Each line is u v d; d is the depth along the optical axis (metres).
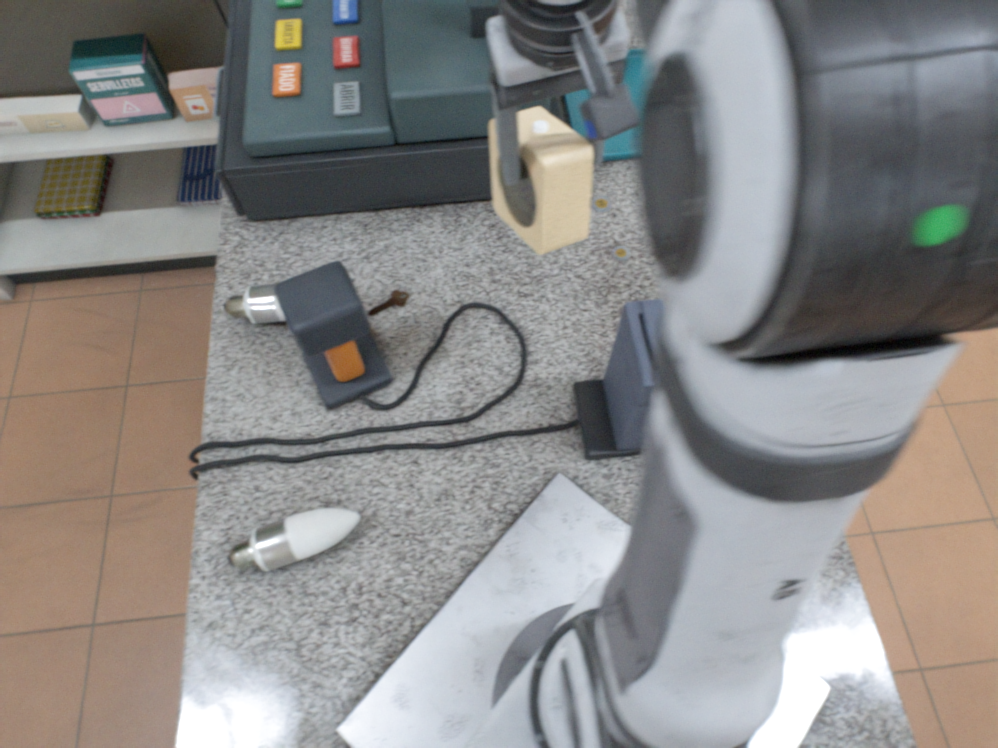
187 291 1.931
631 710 0.258
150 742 1.431
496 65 0.430
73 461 1.706
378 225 0.873
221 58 1.626
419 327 0.806
